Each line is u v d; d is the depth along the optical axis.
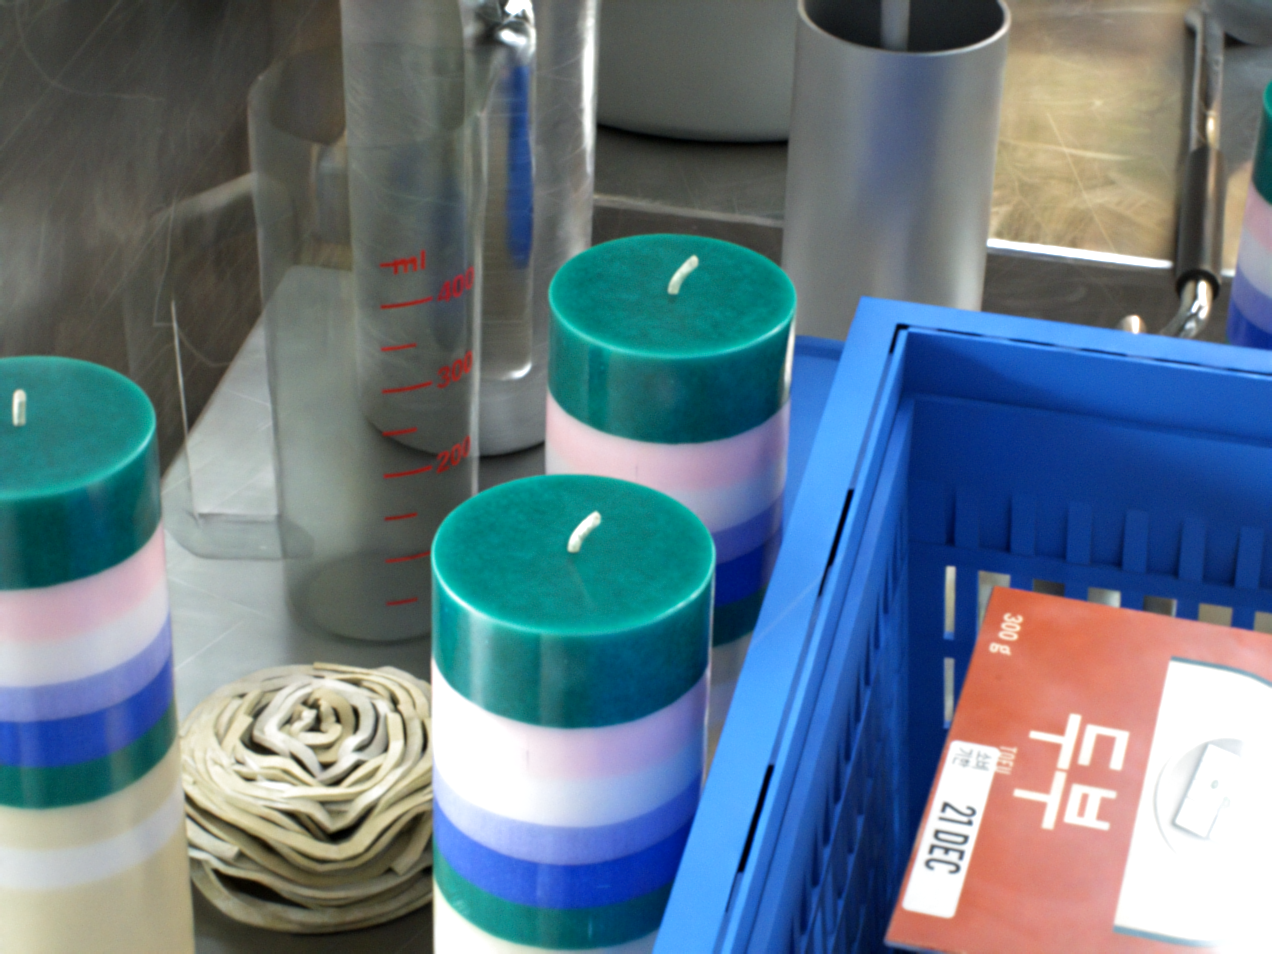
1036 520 0.803
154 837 0.767
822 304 1.043
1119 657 0.716
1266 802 0.672
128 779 0.749
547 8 0.982
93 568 0.710
